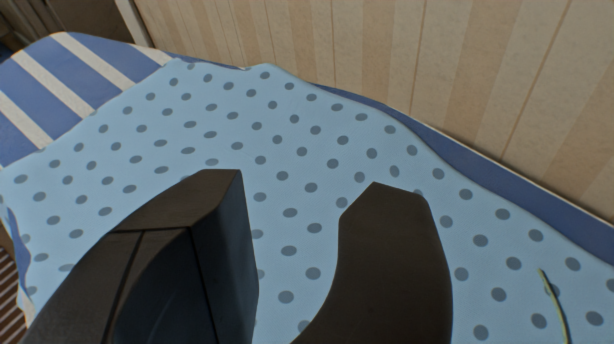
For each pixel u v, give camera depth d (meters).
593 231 0.357
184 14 0.730
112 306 0.091
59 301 0.093
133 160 0.438
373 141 0.421
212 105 0.468
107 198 0.416
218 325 0.138
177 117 0.464
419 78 0.461
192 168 0.426
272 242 0.376
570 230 0.359
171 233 0.110
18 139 0.469
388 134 0.424
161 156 0.437
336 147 0.424
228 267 0.135
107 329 0.087
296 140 0.433
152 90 0.488
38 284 0.371
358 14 0.459
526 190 0.382
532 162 0.432
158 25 0.834
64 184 0.429
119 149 0.447
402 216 0.118
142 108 0.475
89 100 0.491
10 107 0.497
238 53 0.693
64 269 0.377
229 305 0.141
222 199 0.126
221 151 0.434
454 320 0.328
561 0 0.314
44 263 0.384
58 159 0.446
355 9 0.457
